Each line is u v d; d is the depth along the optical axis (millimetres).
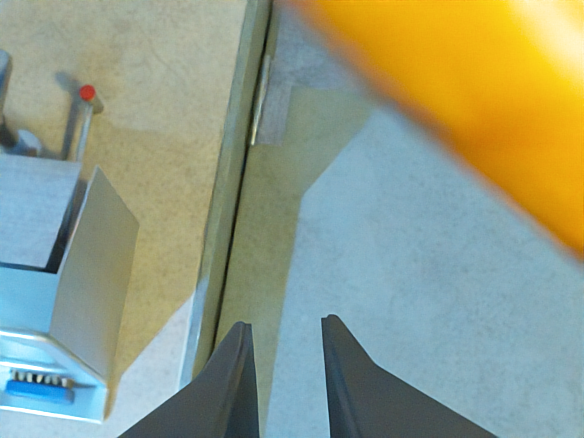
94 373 1760
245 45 1983
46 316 1543
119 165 1950
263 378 1949
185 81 1979
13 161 1660
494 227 1983
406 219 1998
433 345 1941
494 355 1929
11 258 1564
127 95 1981
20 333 1536
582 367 1913
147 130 1962
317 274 1986
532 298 1947
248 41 1984
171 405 184
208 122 1957
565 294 1945
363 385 186
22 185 1635
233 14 2003
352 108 2055
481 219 1988
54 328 1560
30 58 2012
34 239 1581
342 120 2051
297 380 1944
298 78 2076
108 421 1845
